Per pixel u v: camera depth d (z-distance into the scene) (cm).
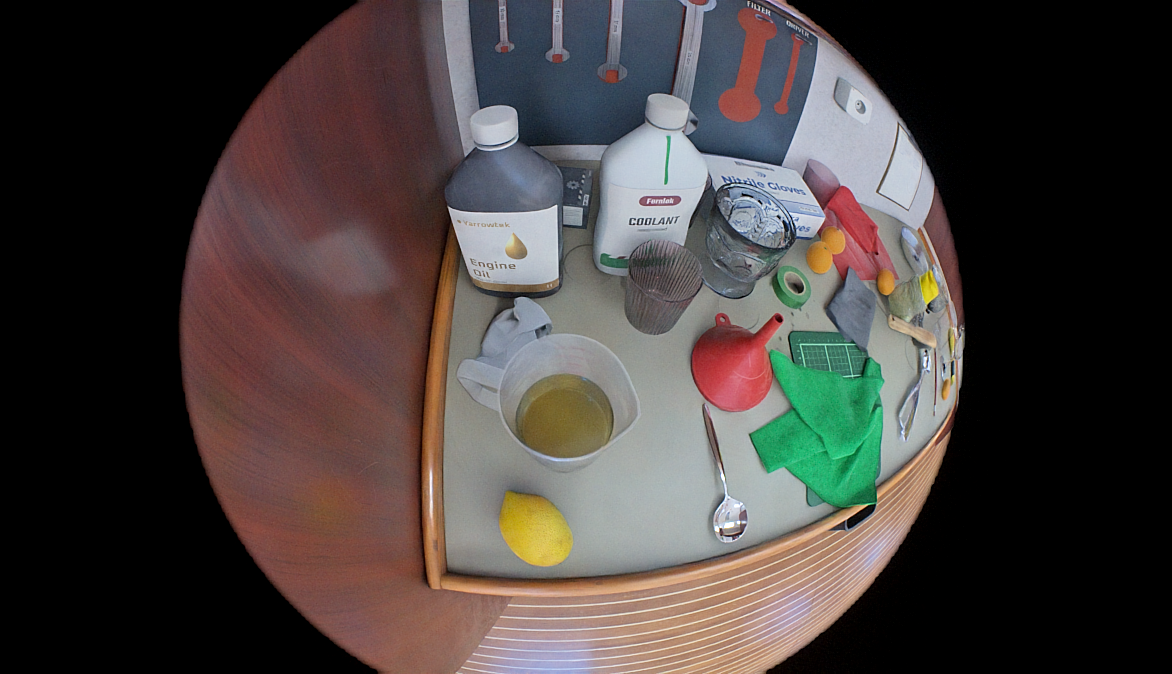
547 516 29.0
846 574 83.2
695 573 28.4
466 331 43.1
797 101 40.5
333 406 19.7
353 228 22.7
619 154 31.8
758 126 47.7
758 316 44.7
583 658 81.6
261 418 11.8
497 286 42.5
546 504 30.1
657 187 33.5
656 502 34.5
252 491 9.1
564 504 34.4
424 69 30.6
